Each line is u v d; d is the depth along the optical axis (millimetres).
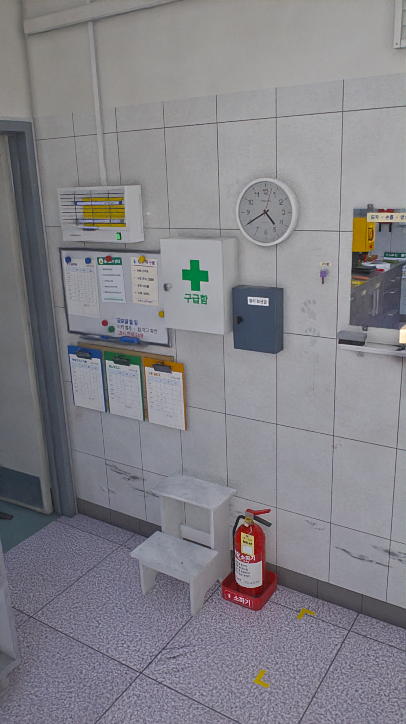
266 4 2040
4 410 3287
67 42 2533
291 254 2246
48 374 3090
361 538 2420
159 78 2342
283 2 2007
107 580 2795
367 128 1974
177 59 2278
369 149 1990
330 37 1958
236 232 2346
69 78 2579
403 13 1808
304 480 2492
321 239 2166
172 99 2337
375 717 2033
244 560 2551
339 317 2211
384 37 1871
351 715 2045
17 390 3185
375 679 2188
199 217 2418
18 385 3170
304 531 2564
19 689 2202
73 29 2498
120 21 2366
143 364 2785
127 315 2757
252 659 2304
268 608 2574
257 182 2197
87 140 2619
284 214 2186
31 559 2972
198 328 2416
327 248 2163
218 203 2354
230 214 2338
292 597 2636
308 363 2333
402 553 2337
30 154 2759
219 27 2153
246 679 2212
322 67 1998
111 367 2892
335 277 2177
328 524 2487
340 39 1943
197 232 2443
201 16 2178
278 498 2591
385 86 1909
